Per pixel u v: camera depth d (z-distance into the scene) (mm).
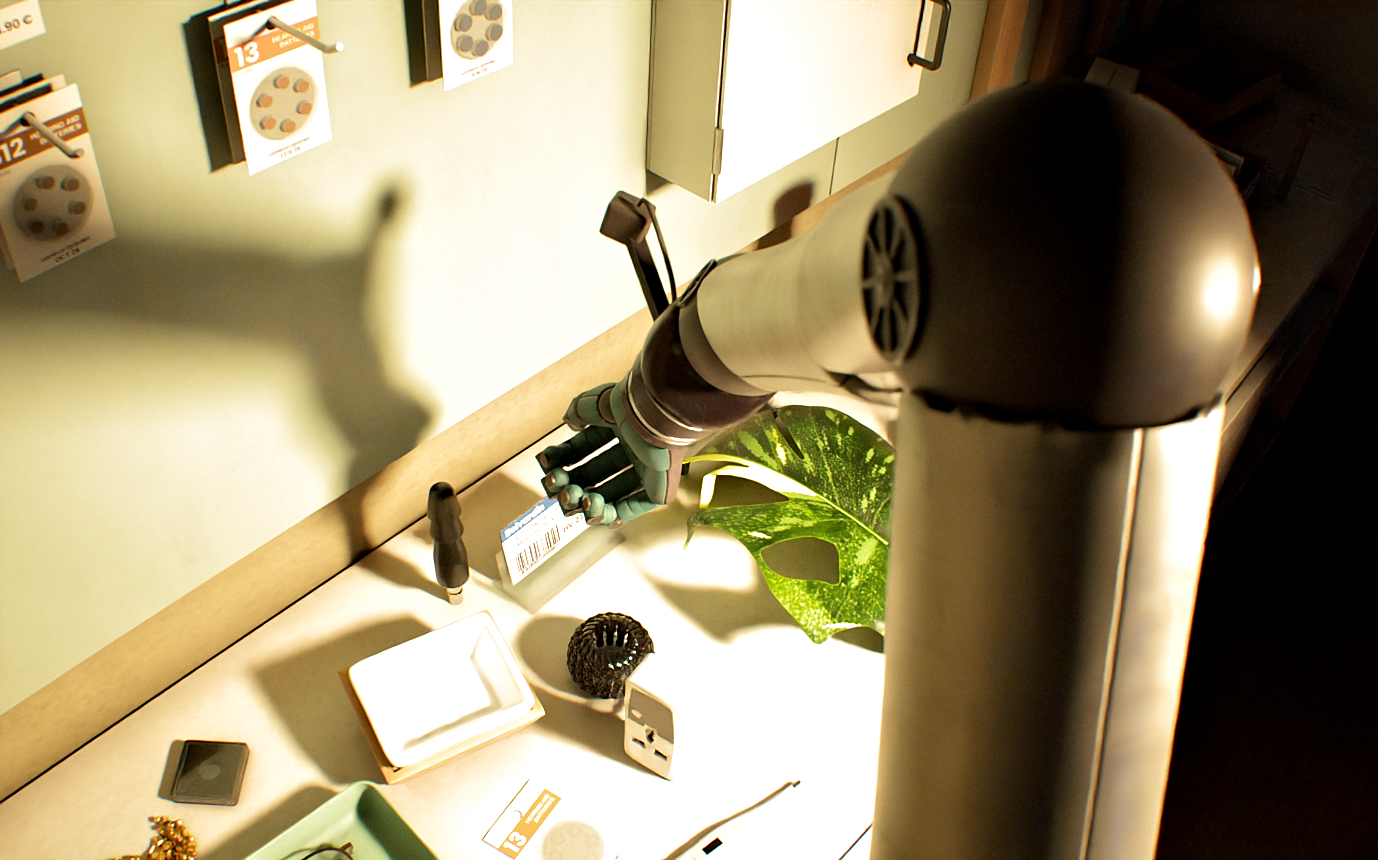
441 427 960
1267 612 2172
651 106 950
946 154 273
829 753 881
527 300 963
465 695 867
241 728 863
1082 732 288
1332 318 1953
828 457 1020
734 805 845
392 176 784
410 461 986
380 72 730
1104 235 249
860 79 1029
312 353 810
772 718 902
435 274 865
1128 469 267
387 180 783
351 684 844
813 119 1003
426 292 868
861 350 369
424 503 1029
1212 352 263
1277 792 1880
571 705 900
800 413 1066
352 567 984
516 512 1041
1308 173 1603
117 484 730
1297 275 1402
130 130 615
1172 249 250
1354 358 2787
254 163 657
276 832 804
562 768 860
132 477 737
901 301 284
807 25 924
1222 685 2042
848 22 967
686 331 625
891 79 1071
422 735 841
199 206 677
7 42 534
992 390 269
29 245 570
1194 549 289
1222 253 257
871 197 344
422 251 843
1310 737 1964
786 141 989
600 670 880
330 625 939
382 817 812
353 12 690
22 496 675
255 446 811
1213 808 1857
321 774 841
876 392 412
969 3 1281
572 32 843
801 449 1024
